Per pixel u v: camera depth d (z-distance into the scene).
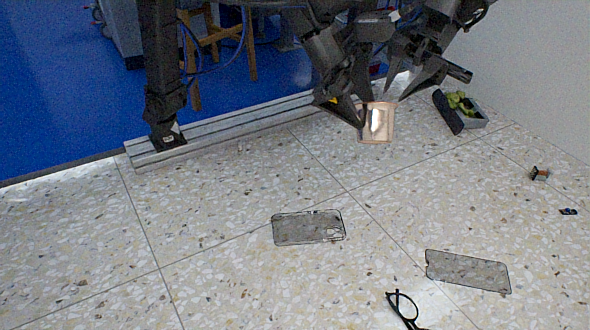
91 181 0.903
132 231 0.803
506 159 1.002
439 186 0.924
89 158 0.965
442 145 1.036
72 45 3.092
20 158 2.130
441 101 1.131
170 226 0.815
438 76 0.658
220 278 0.730
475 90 1.199
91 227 0.808
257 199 0.877
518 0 1.011
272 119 1.029
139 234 0.798
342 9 0.533
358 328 0.668
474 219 0.853
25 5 3.628
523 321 0.687
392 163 0.978
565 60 0.961
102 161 0.954
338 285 0.727
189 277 0.730
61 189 0.883
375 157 0.993
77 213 0.834
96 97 2.577
